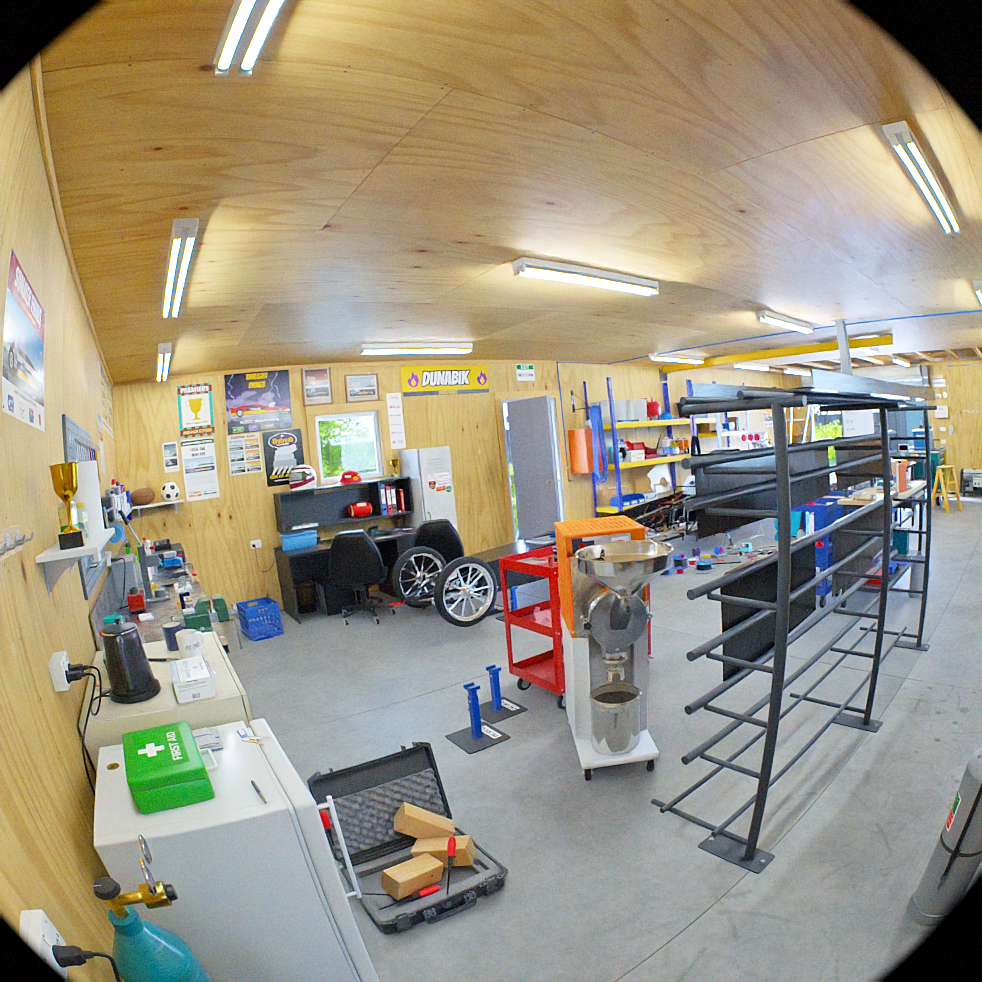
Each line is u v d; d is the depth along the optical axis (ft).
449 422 22.487
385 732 9.817
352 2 2.811
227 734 4.365
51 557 3.900
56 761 2.928
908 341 19.280
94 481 5.548
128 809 3.021
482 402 23.277
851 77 3.264
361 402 20.481
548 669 11.148
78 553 4.049
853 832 4.833
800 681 9.331
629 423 25.456
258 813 3.189
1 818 1.603
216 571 17.819
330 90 4.048
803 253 9.356
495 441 23.681
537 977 3.933
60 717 3.455
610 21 3.213
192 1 2.284
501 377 23.741
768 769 4.897
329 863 3.440
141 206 5.353
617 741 7.500
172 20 2.415
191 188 5.328
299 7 2.738
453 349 18.782
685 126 5.015
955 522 19.104
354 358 19.436
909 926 2.935
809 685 9.072
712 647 5.562
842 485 7.796
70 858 2.335
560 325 17.119
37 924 1.255
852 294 12.290
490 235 8.762
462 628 15.743
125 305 8.820
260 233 7.250
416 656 13.799
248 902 3.082
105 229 5.598
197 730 4.369
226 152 4.749
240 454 18.164
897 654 9.178
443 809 6.526
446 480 20.622
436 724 10.031
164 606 9.063
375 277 10.443
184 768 3.223
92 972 1.625
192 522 17.334
